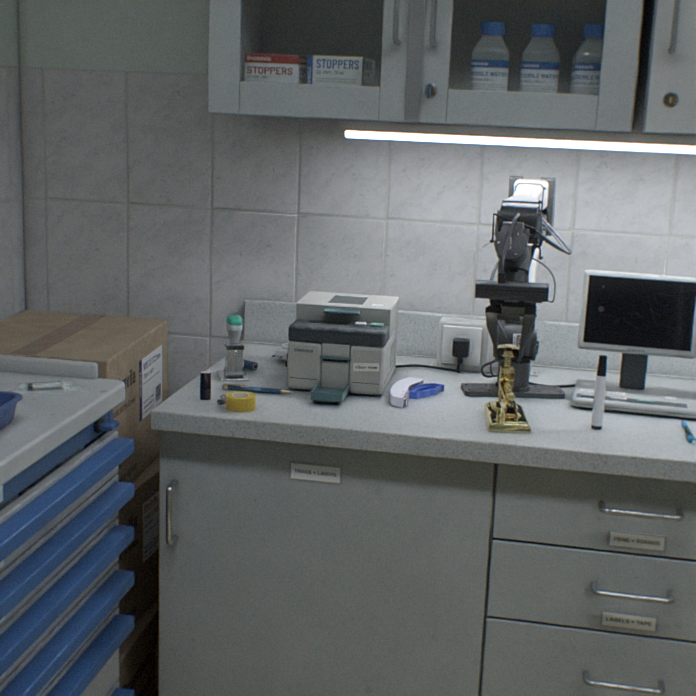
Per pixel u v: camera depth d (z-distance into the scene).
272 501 2.069
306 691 2.137
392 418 2.043
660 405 2.119
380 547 2.047
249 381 2.263
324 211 2.535
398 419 2.038
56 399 1.842
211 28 2.150
